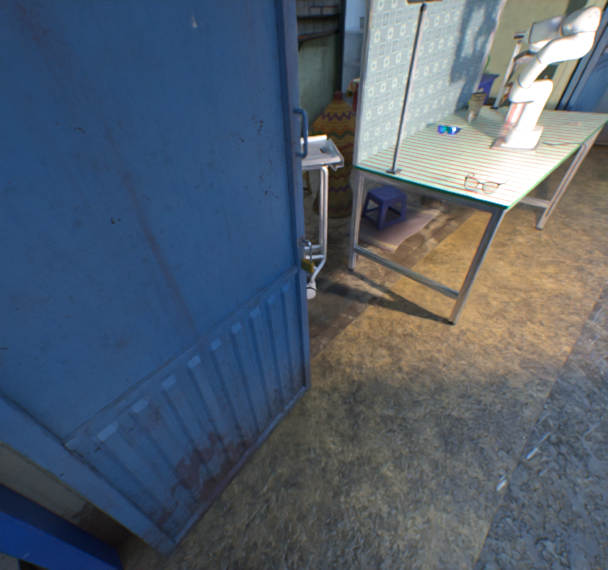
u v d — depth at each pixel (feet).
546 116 6.946
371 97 5.436
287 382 4.583
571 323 6.020
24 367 1.834
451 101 7.441
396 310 6.448
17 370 1.816
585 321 6.048
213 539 3.931
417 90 6.298
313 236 8.751
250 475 4.374
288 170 2.772
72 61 1.452
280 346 3.912
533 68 4.962
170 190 2.003
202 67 1.875
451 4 5.856
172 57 1.735
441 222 8.859
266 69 2.226
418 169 5.524
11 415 1.835
